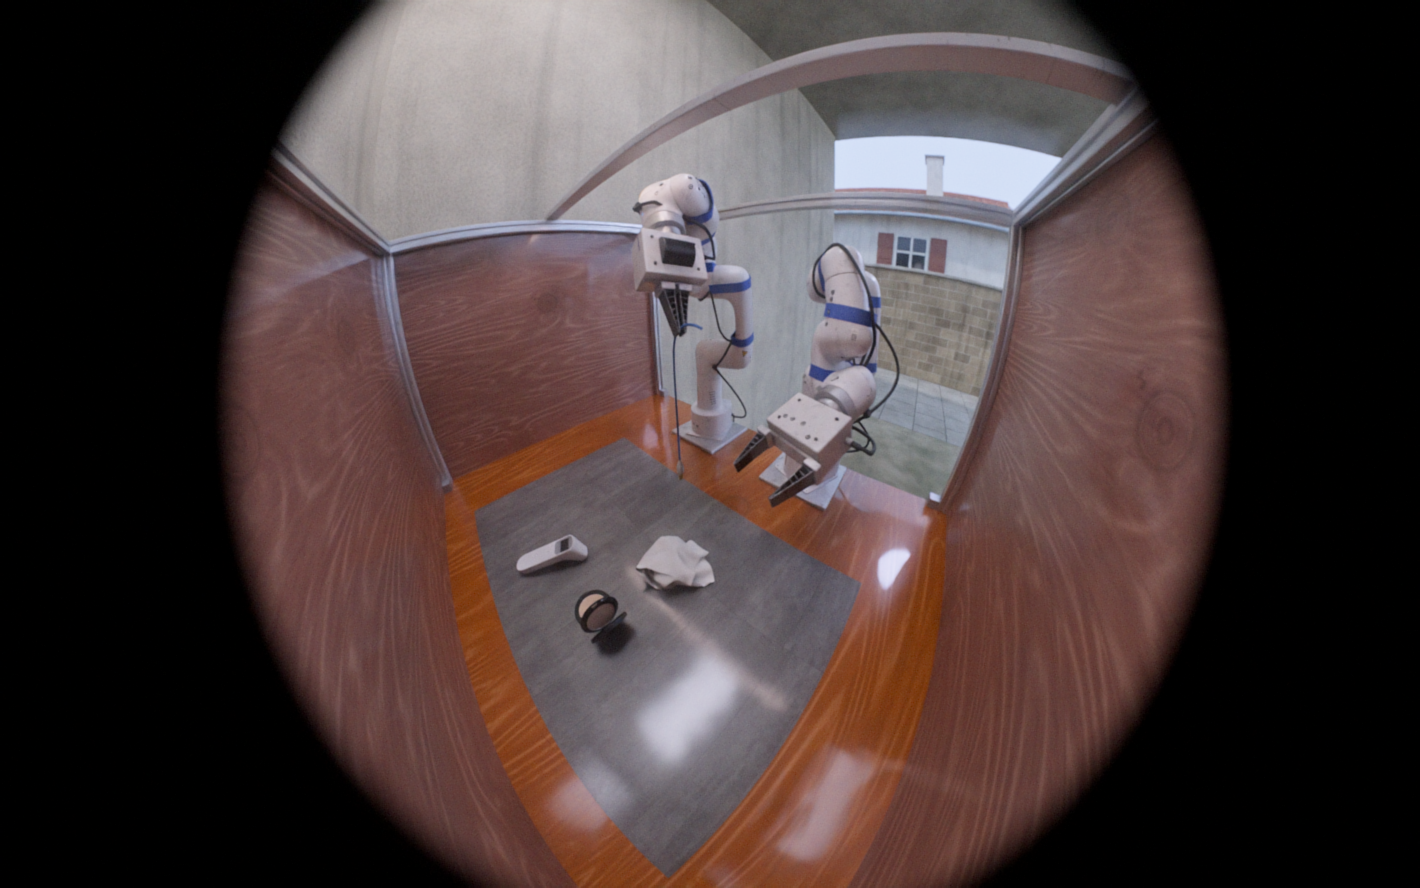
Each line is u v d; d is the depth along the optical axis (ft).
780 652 1.025
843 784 0.453
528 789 0.326
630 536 1.652
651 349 3.594
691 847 0.275
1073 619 0.208
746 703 0.819
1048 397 0.640
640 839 0.279
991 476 1.080
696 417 2.686
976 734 0.280
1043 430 0.645
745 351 2.317
